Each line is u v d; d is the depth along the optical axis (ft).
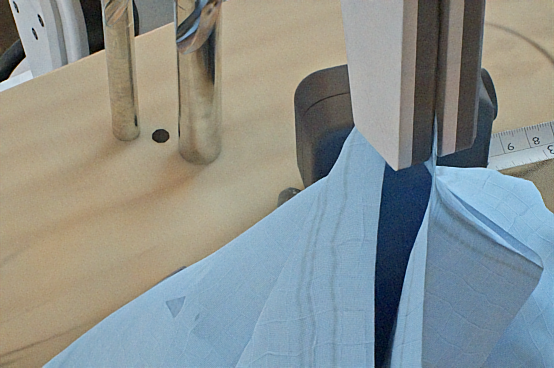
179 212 1.680
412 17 0.871
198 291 1.241
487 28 1.871
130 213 1.677
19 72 4.197
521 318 1.209
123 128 1.719
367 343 0.991
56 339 1.573
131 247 1.649
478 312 1.108
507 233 1.181
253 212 1.683
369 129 0.975
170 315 1.272
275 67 1.818
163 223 1.670
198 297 1.235
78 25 2.926
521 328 1.208
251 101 1.784
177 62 1.596
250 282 1.207
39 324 1.583
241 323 1.200
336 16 1.874
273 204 1.691
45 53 3.061
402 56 0.888
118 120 1.709
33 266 1.629
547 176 1.728
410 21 0.873
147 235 1.659
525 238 1.261
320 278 1.014
